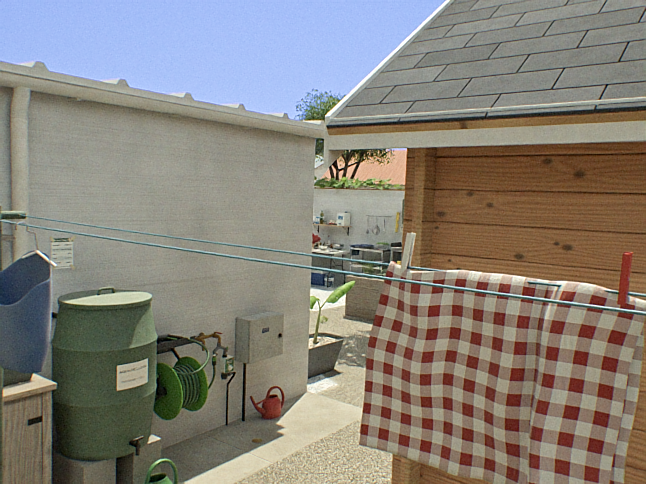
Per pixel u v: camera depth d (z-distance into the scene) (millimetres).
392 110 1970
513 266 1940
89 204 3536
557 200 1844
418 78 2125
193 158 4137
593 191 1780
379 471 3906
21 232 3147
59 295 3433
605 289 804
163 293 4025
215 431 4449
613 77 1627
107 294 3298
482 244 2003
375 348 1020
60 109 3349
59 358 3110
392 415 1010
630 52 1714
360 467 3953
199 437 4332
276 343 4769
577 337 817
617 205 1740
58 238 3395
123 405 3147
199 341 4208
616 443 829
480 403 912
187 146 4087
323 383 5666
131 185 3755
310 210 5243
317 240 11869
